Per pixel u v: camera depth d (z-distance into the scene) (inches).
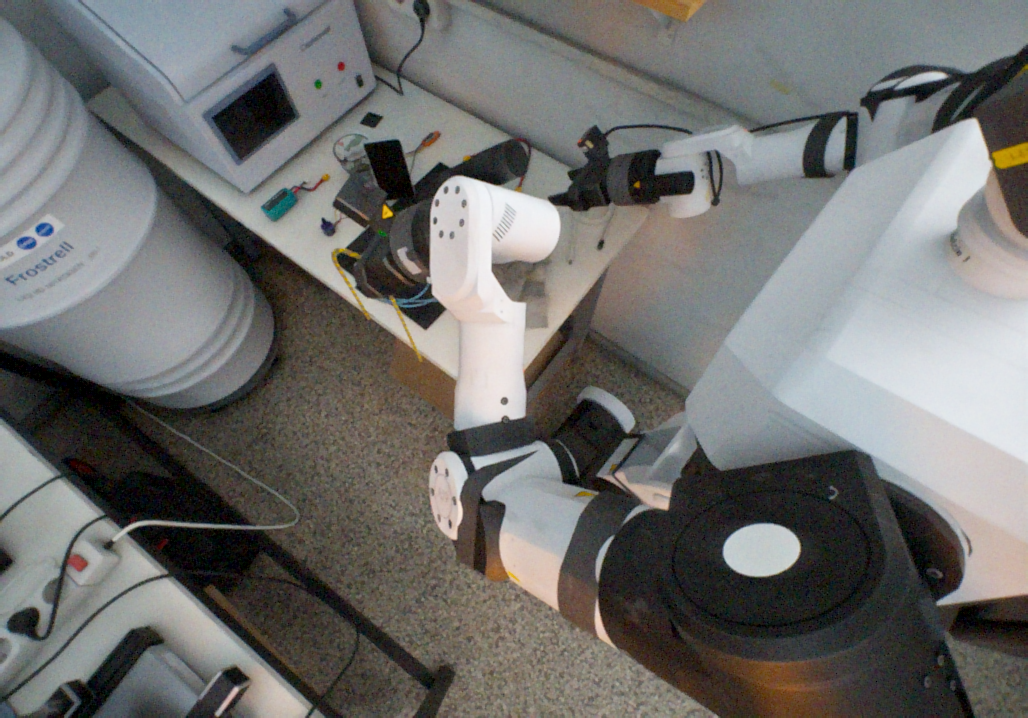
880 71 24.84
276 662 30.60
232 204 43.51
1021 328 8.88
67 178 34.79
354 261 40.34
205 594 32.64
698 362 56.41
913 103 20.99
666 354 59.58
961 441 8.23
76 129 35.63
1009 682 51.38
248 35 36.31
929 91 19.96
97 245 38.49
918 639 6.61
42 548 32.21
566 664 53.52
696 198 29.08
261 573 58.43
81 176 36.06
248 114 38.75
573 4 32.56
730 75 29.66
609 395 57.65
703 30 28.67
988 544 8.48
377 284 22.08
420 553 58.67
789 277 11.42
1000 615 11.87
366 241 41.11
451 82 46.33
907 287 9.58
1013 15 20.52
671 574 8.32
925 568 8.97
